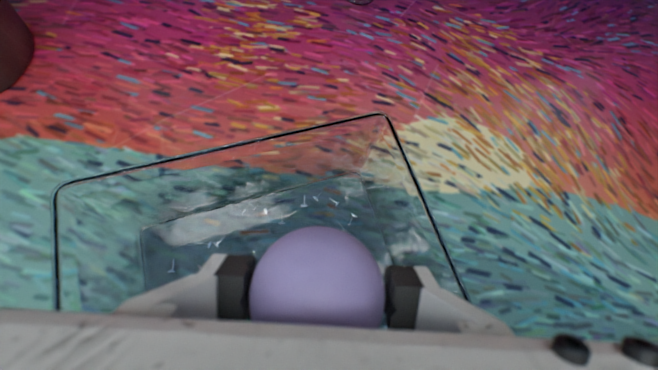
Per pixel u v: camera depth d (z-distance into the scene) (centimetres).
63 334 5.7
